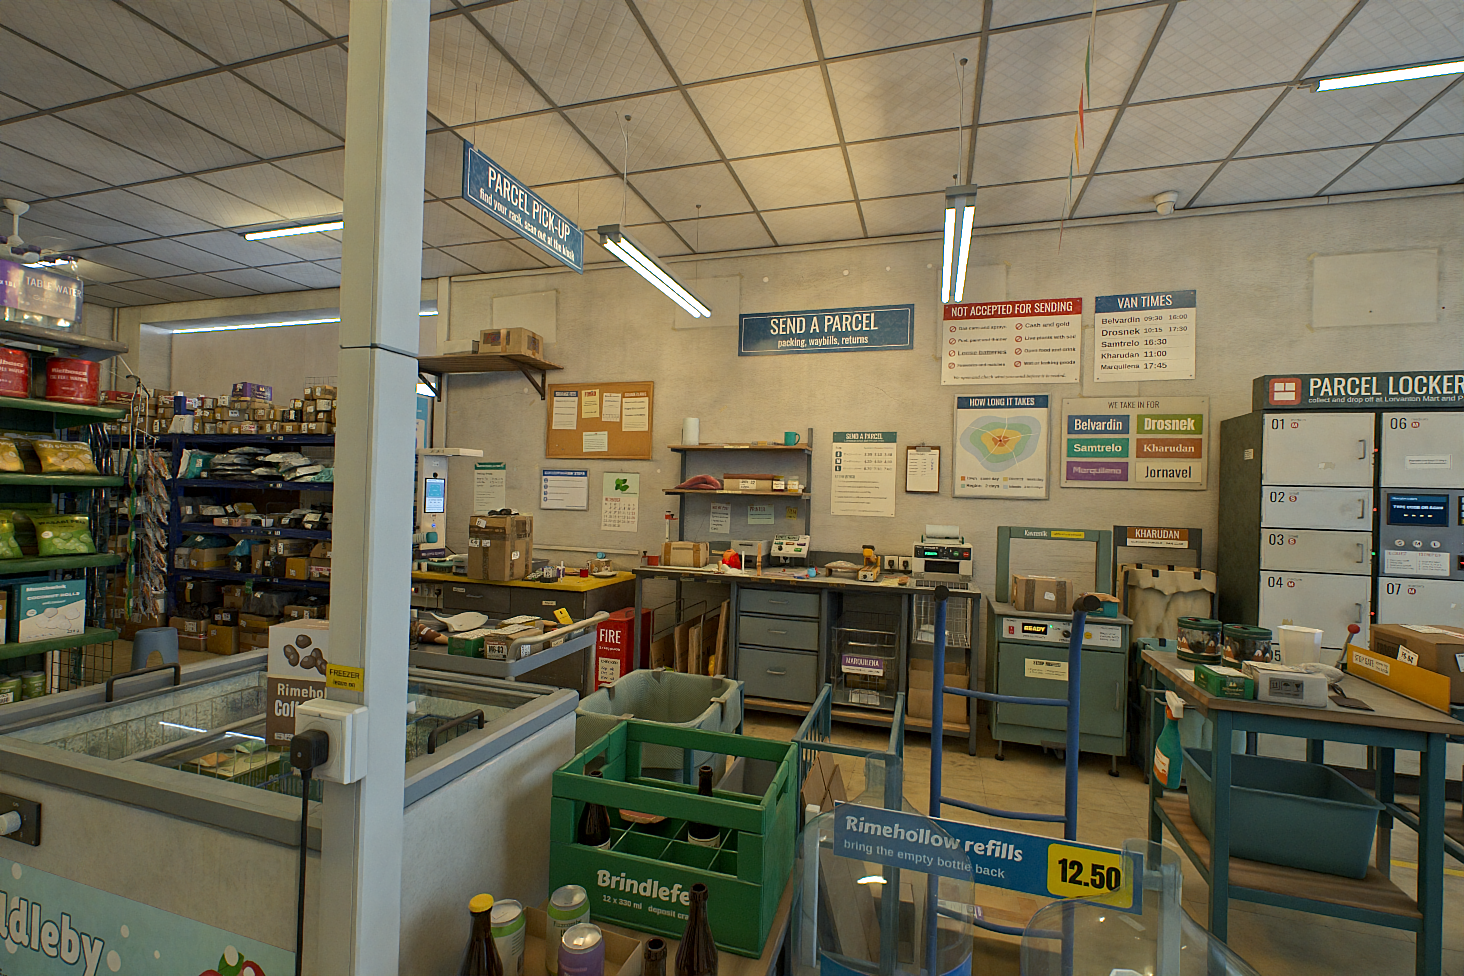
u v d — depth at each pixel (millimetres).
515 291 5056
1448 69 2417
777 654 3655
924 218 3903
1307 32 2303
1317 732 1711
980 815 2678
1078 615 1365
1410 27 2264
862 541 4211
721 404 4522
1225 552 3497
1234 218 3615
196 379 6535
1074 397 3846
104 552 2442
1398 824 2706
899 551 4139
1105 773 3137
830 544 4275
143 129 3166
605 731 1569
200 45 2543
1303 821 1822
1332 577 3040
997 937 1488
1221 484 3568
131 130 3178
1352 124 2837
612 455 4762
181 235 4514
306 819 764
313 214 4103
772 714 3850
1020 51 2442
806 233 4175
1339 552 3034
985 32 2344
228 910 917
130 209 4110
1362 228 3439
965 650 3930
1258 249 3579
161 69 2699
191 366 6561
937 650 1494
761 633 3686
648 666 4236
